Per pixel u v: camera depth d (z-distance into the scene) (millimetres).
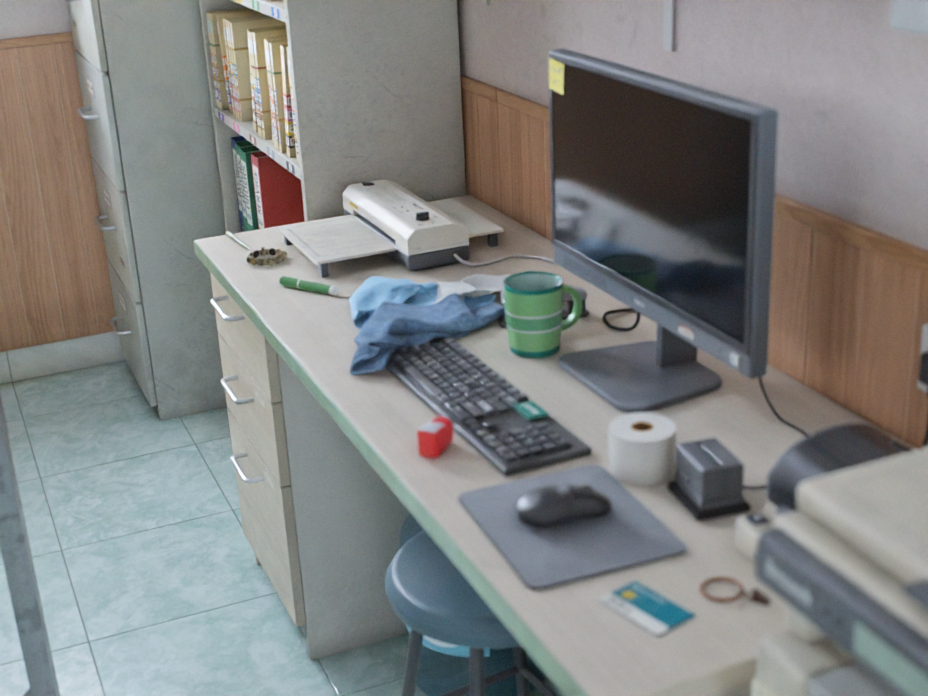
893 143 1585
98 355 3997
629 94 1746
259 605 2734
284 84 2711
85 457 3422
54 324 3913
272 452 2404
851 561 1024
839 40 1640
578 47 2272
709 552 1429
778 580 1064
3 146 3687
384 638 2597
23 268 3821
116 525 3078
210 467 3334
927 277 1562
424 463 1659
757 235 1544
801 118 1740
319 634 2532
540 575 1396
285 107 2738
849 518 1034
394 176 2754
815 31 1679
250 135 3032
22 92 3661
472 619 1824
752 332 1591
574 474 1604
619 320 2086
